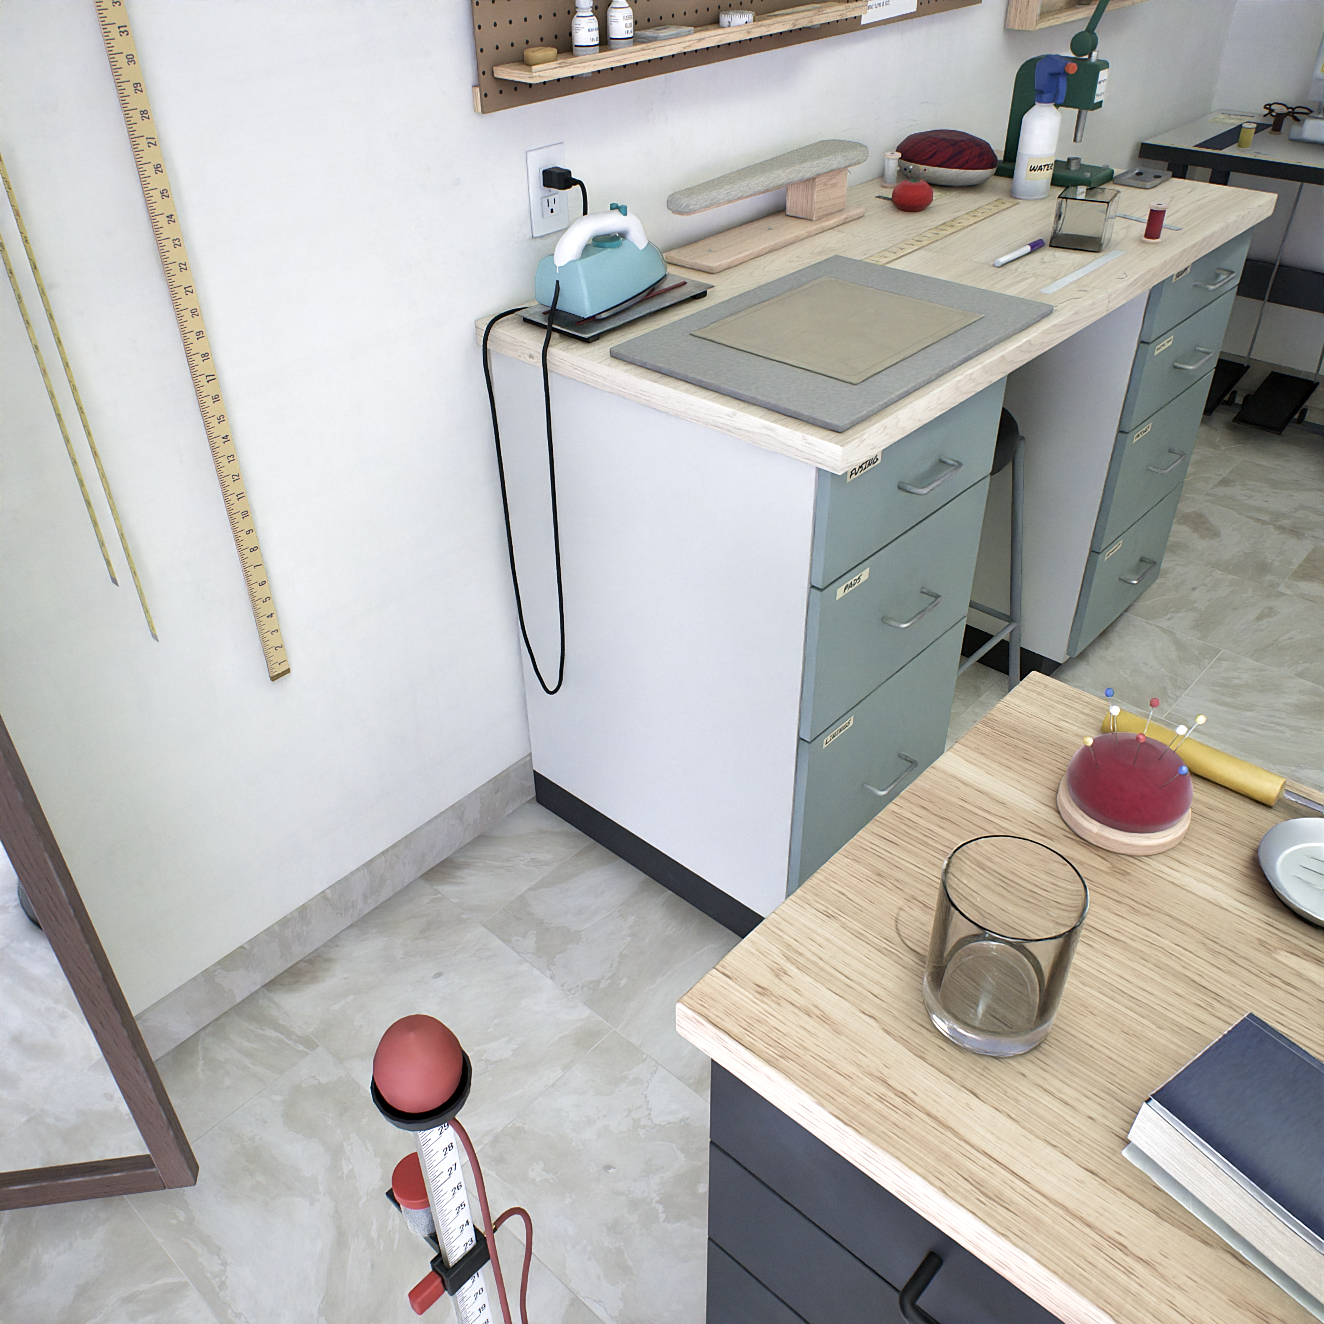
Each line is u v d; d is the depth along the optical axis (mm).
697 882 1893
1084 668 2442
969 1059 687
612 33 1538
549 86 1543
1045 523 2207
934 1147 642
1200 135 3021
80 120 1164
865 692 1624
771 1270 847
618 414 1520
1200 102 3233
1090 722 935
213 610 1500
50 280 1201
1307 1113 615
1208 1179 593
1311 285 3234
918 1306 730
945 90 2280
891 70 2125
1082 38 2018
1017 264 1772
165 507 1395
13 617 1309
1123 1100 663
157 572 1420
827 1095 669
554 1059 1702
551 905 1942
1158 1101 607
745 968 744
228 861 1683
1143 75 2903
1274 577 2711
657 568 1606
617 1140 1596
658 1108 1634
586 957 1852
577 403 1566
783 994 727
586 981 1814
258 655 1581
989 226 1933
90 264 1224
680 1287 1436
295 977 1832
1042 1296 596
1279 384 3294
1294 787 869
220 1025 1762
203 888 1668
